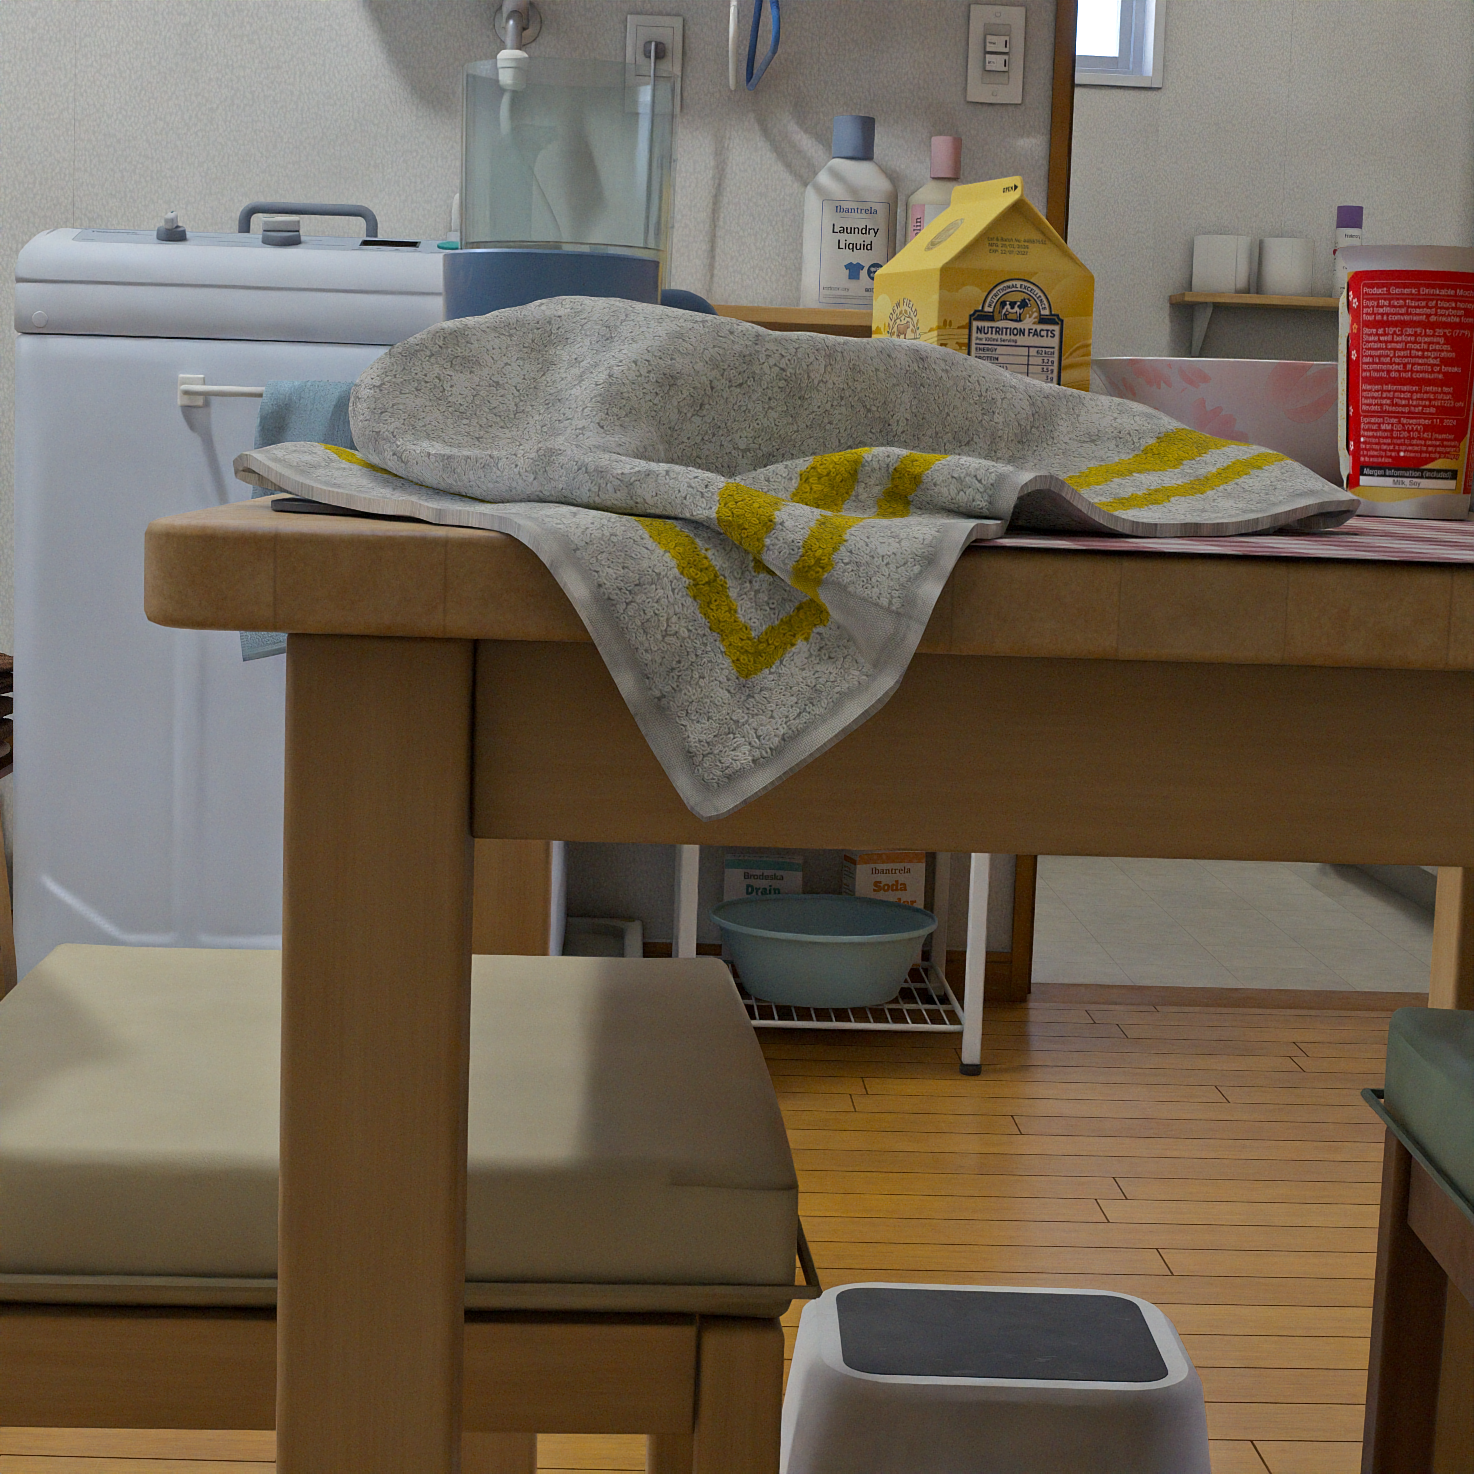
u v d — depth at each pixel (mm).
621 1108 1073
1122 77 5231
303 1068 728
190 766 2747
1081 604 685
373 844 721
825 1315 1525
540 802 737
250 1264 985
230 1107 1052
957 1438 1413
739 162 3285
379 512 726
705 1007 1264
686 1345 1003
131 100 3248
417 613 679
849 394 796
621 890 3391
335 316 2696
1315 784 744
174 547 678
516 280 942
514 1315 1006
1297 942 3895
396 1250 736
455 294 959
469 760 733
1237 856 746
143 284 2686
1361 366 1080
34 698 2734
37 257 2687
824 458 744
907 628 654
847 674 660
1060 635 686
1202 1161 2691
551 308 791
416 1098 731
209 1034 1173
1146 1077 3038
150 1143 996
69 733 2743
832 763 739
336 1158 732
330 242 2754
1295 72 5251
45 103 3245
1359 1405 2016
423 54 3254
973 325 1217
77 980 1272
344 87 3256
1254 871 4527
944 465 736
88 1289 985
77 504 2711
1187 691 740
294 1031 727
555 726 734
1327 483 868
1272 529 826
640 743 736
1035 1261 2346
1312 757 743
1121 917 4049
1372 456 1079
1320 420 1204
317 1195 733
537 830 738
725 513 669
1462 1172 1151
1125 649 688
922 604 657
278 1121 1034
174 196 3264
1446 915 1560
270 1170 986
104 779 2750
